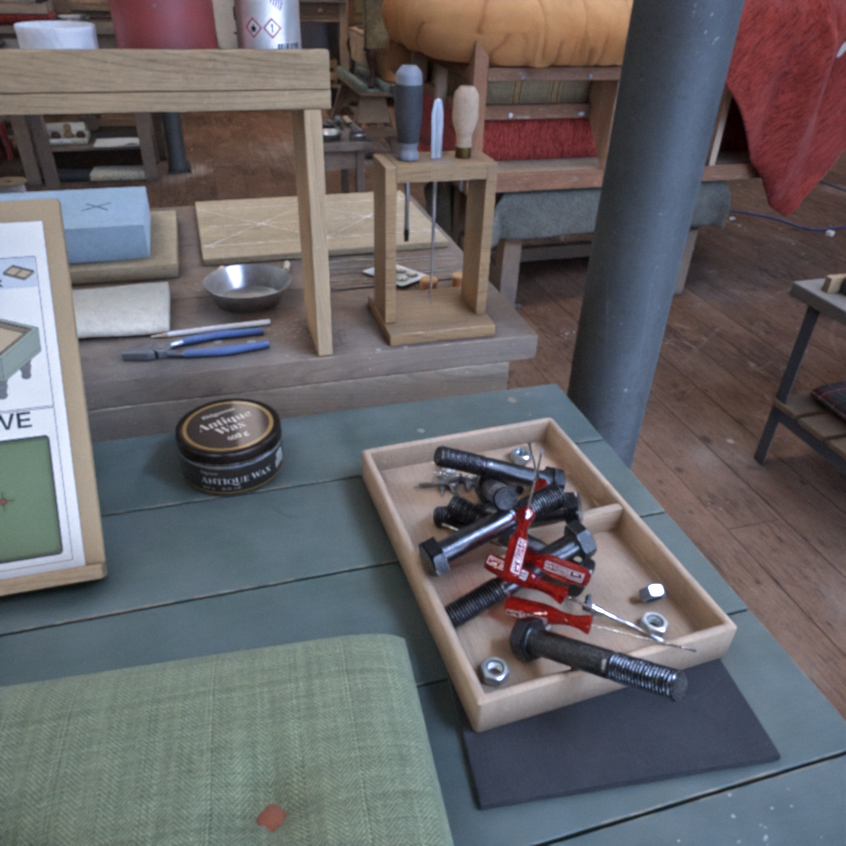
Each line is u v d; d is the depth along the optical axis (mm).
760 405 2423
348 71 5124
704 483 2055
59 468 604
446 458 640
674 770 479
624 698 524
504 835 446
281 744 416
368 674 459
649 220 802
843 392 1985
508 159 2765
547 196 2706
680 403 2417
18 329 605
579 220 2799
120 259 1056
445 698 526
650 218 801
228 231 1201
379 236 883
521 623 529
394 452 720
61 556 599
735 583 1729
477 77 2373
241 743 414
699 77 721
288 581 619
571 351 2708
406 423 828
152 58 654
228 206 1314
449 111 2740
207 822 380
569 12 2299
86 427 612
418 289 1053
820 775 486
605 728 504
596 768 479
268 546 653
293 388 882
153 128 4658
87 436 612
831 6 2526
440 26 2354
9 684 525
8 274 607
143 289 981
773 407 2055
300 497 712
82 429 611
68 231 1014
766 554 1817
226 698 438
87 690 443
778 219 4137
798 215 4242
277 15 694
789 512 1958
